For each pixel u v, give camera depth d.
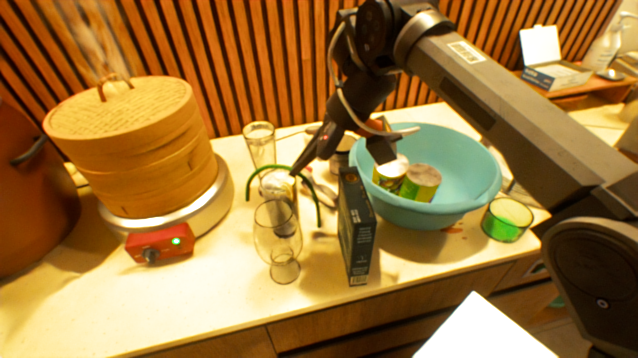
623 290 0.164
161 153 0.511
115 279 0.581
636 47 1.124
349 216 0.453
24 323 0.522
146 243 0.556
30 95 0.758
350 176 0.496
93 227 0.690
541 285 0.833
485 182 0.595
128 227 0.572
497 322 0.517
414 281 0.555
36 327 0.516
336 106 0.388
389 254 0.595
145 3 0.687
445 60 0.245
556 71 0.933
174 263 0.603
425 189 0.598
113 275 0.588
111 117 0.477
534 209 0.667
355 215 0.429
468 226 0.639
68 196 0.637
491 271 0.678
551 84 0.891
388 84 0.355
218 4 0.721
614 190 0.170
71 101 0.542
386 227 0.648
